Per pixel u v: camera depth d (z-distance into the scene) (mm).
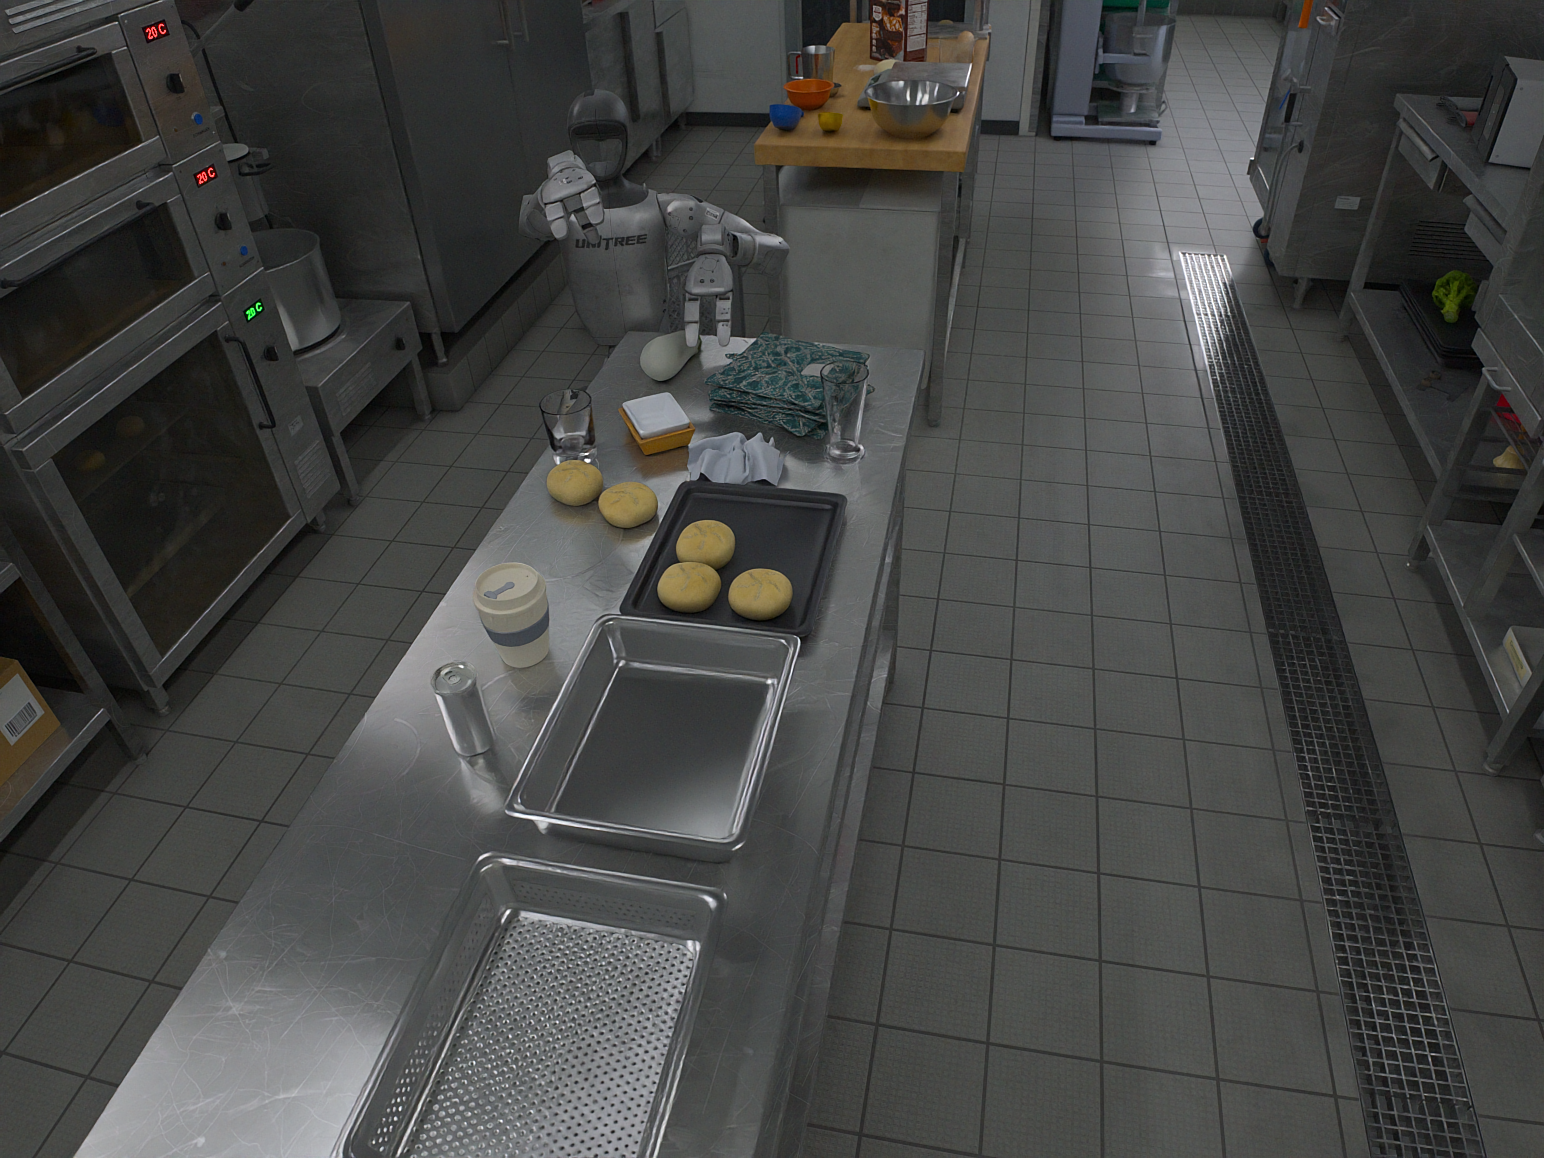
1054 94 5664
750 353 1855
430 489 3245
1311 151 3603
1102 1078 1769
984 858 2130
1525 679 2200
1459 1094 1733
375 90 2922
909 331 3287
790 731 1246
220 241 2433
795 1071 1604
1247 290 4158
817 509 1586
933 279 3164
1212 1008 1857
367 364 3123
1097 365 3707
